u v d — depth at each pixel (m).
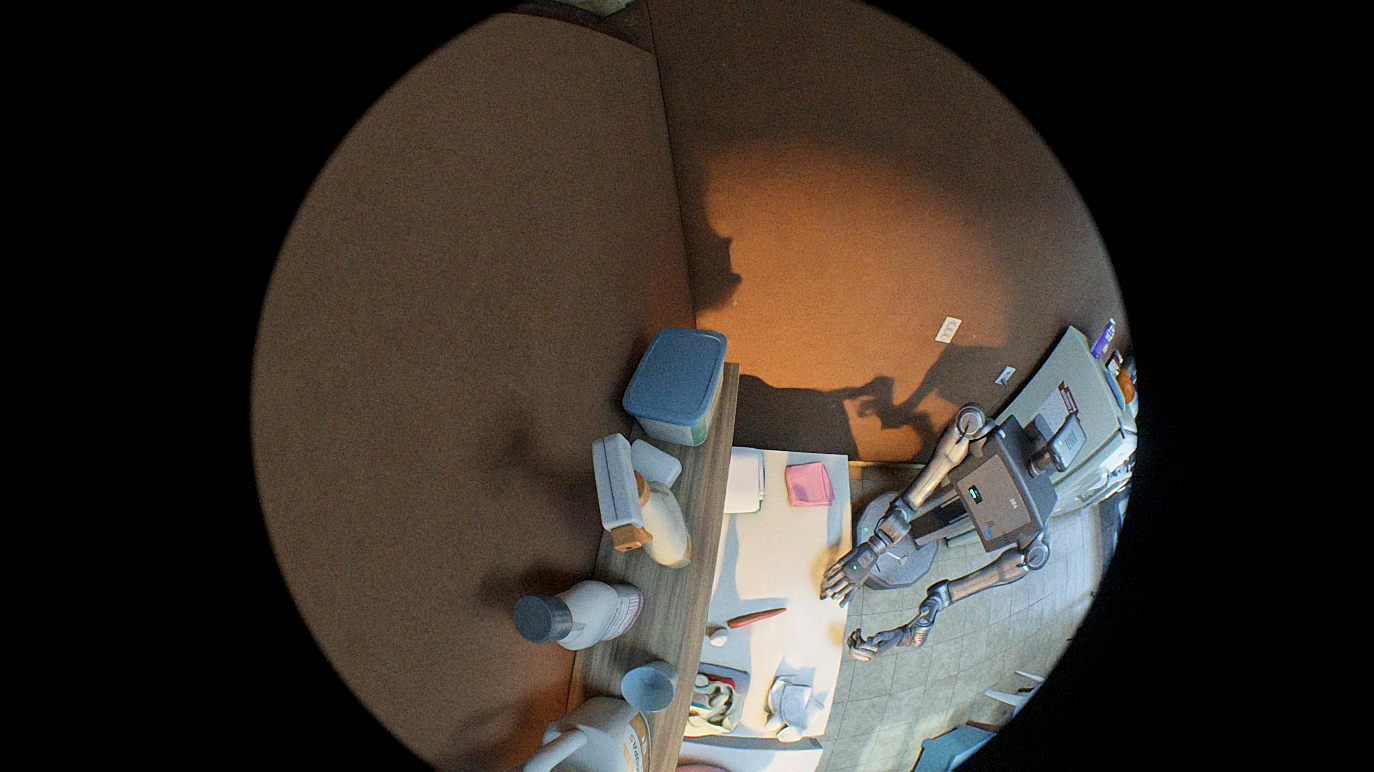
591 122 0.242
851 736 0.754
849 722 0.830
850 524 0.815
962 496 0.690
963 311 0.713
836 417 1.392
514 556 0.233
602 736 0.163
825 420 1.430
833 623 0.646
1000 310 0.631
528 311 0.243
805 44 0.230
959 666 0.799
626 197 0.393
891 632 0.488
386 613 0.081
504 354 0.221
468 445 0.186
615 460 0.203
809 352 1.076
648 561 0.399
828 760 0.667
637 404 0.434
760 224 0.703
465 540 0.175
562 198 0.249
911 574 1.126
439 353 0.152
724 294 0.933
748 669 0.605
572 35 0.111
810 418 1.439
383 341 0.104
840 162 0.492
